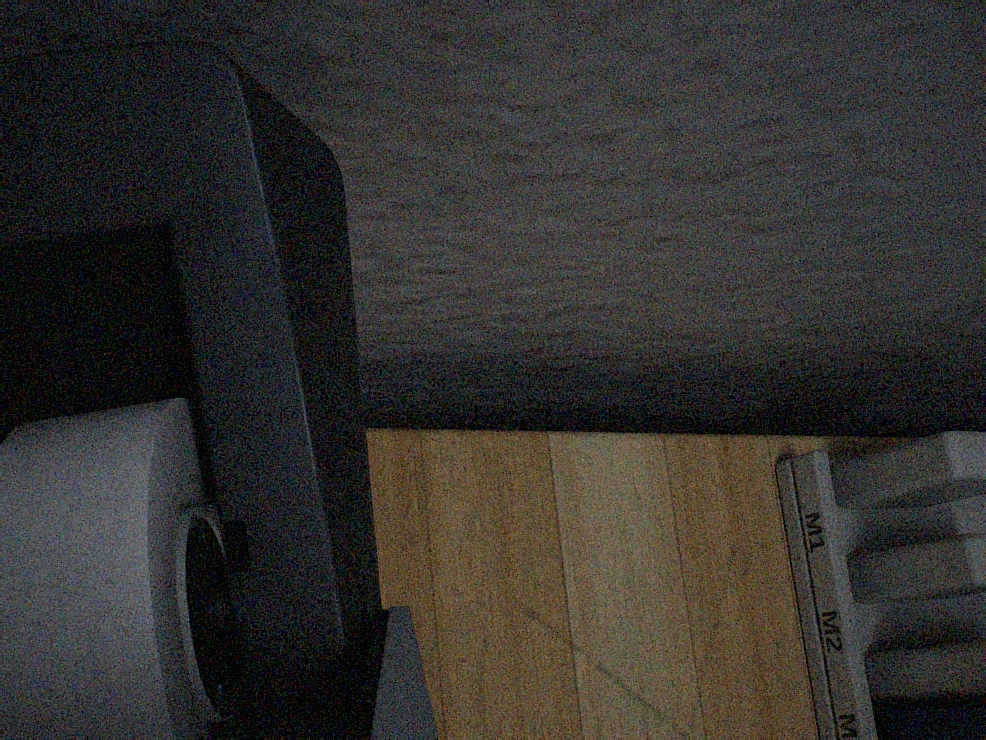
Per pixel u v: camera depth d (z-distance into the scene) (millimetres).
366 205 235
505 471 342
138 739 126
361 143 209
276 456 146
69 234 143
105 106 141
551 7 174
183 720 130
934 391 449
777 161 234
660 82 199
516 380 375
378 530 320
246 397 146
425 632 317
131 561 127
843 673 357
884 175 246
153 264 153
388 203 235
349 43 178
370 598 158
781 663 367
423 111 200
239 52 177
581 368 369
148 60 140
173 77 141
